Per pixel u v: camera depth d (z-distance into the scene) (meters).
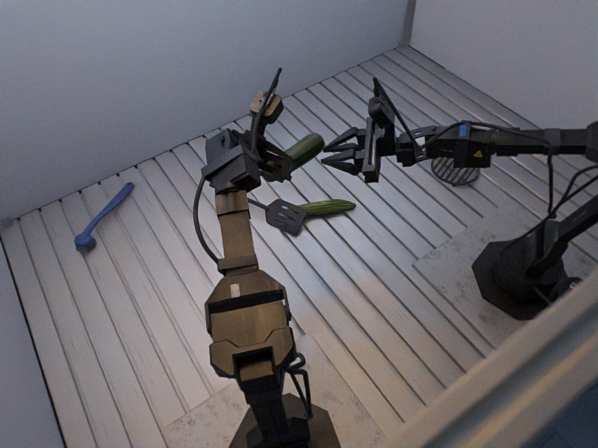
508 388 0.117
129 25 1.077
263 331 0.520
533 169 1.268
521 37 1.282
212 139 0.705
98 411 0.915
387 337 0.984
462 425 0.112
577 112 1.247
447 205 1.202
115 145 1.267
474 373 0.115
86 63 1.078
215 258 0.575
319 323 1.011
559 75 1.240
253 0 1.218
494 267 1.033
